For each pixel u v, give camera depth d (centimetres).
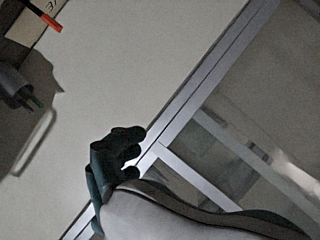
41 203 66.1
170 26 59.5
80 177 64.1
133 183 13.1
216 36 58.2
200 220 11.3
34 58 64.6
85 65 62.7
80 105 63.3
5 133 66.8
